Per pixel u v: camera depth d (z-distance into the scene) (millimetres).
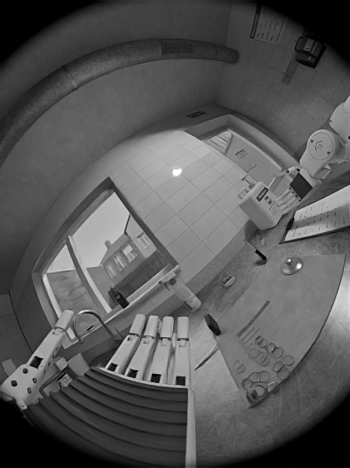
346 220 90
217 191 687
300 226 253
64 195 795
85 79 204
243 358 109
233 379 82
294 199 246
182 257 608
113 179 769
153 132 887
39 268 721
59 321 61
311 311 82
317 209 208
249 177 699
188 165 750
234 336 171
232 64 421
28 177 427
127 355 60
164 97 711
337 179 149
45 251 703
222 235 621
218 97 948
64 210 751
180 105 885
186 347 72
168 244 629
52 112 274
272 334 112
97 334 507
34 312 527
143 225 769
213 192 687
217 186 696
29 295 574
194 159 762
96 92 370
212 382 97
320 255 132
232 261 554
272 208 428
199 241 622
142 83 489
